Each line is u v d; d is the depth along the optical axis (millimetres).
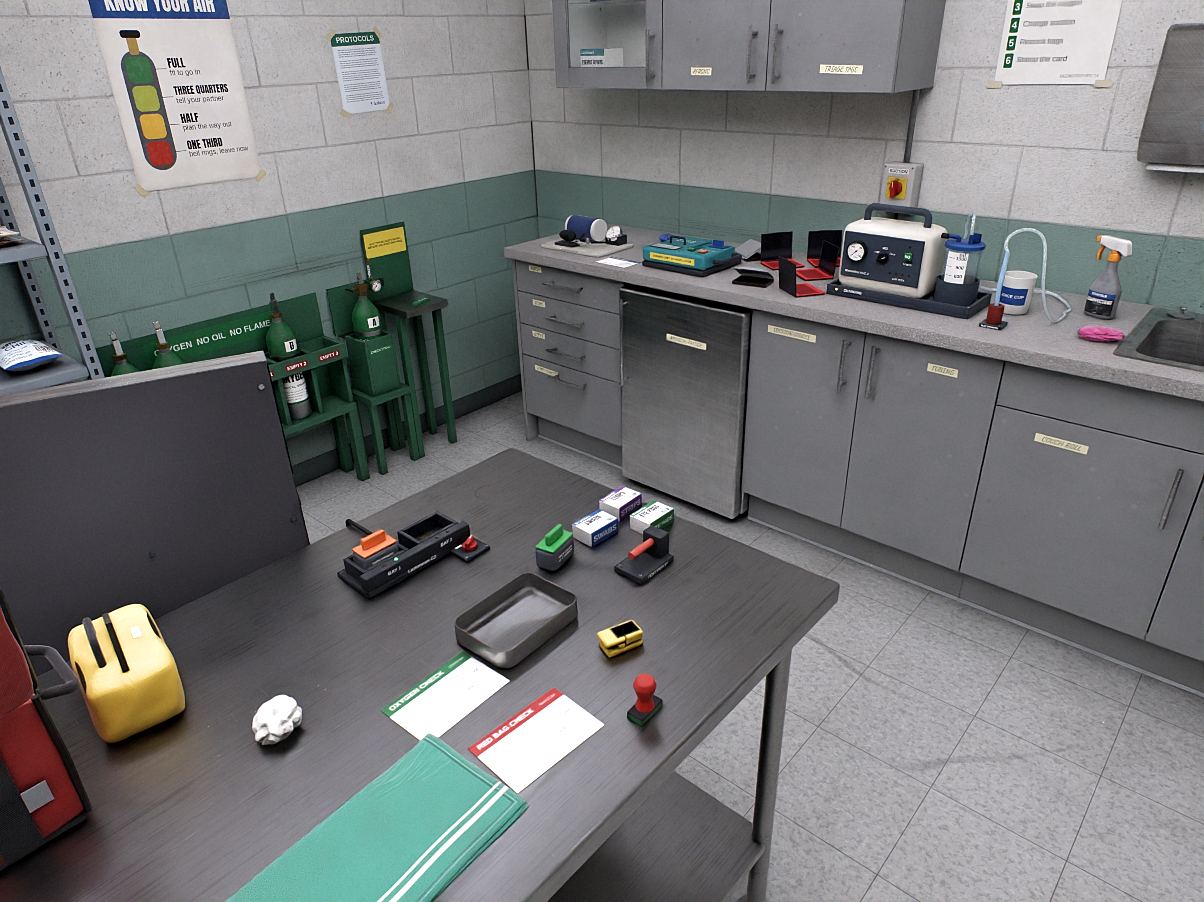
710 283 2746
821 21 2432
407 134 3338
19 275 2454
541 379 3522
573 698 1100
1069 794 1941
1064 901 1704
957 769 2016
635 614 1257
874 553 2761
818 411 2630
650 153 3423
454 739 1042
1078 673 2302
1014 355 2116
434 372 3808
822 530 2874
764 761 1475
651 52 2863
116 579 1401
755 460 2881
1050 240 2527
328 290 3239
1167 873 1754
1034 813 1897
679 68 2811
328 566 1398
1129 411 2018
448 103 3442
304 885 863
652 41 2844
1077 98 2347
